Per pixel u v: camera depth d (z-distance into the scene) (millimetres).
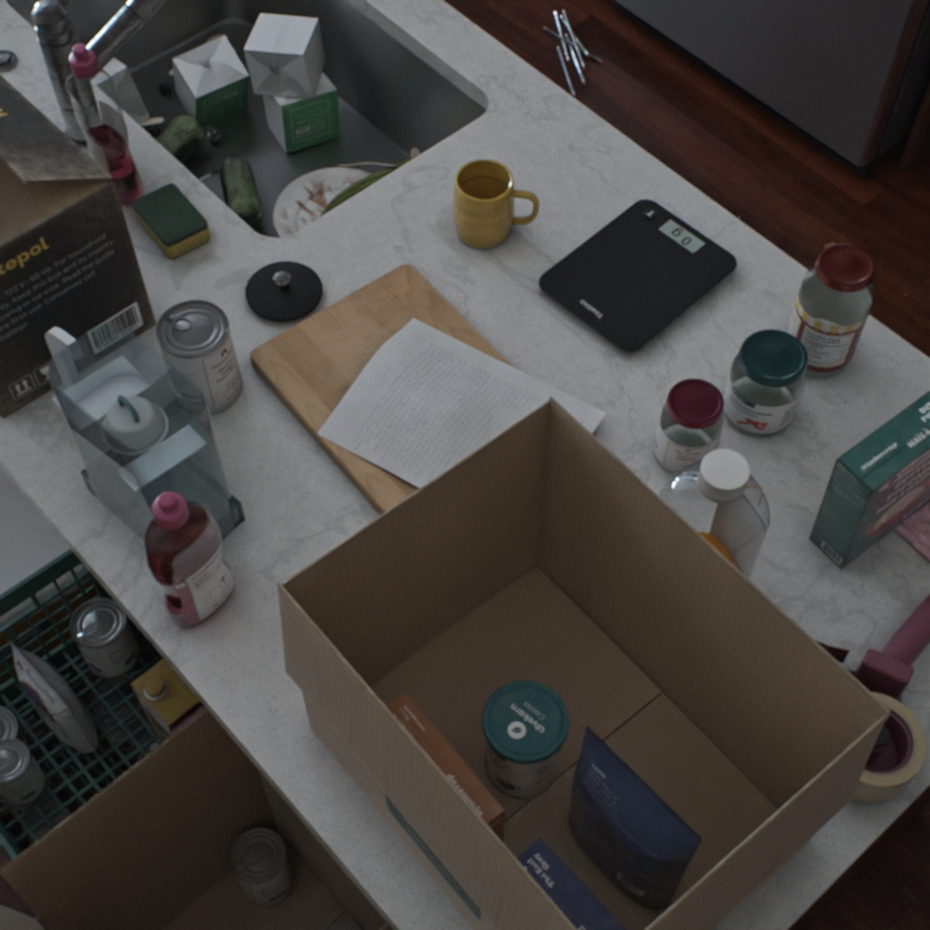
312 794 1431
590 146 1955
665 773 1436
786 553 1590
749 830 1403
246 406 1705
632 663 1504
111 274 1658
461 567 1441
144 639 2284
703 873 1379
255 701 1488
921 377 1730
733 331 1771
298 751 1457
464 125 2115
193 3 2404
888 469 1441
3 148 1516
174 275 1822
